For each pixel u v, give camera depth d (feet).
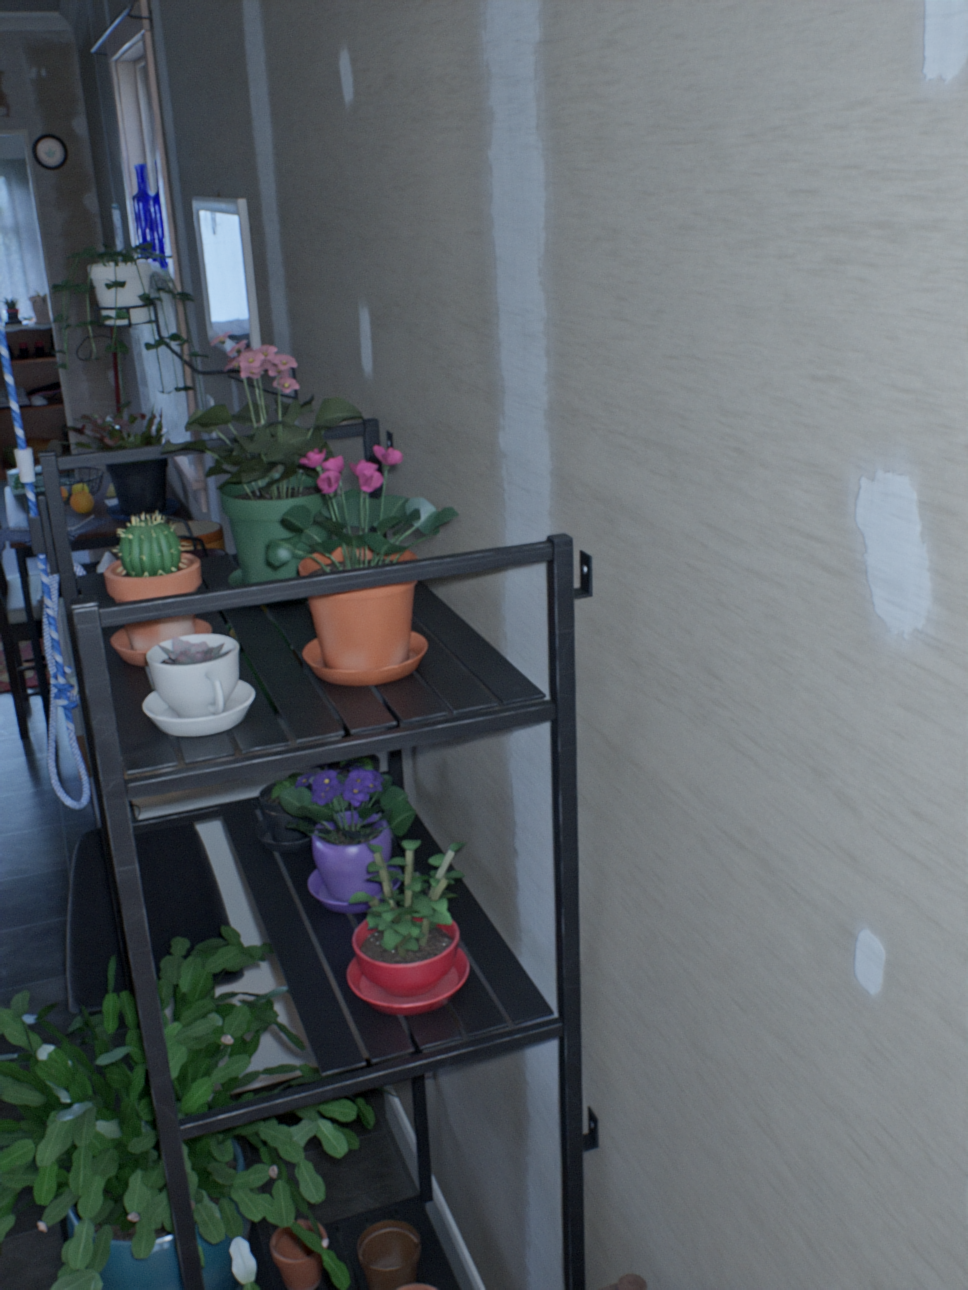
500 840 5.240
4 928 10.744
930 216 2.266
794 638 2.907
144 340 14.168
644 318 3.339
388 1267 6.834
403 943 4.515
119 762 3.591
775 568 2.935
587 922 4.446
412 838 5.709
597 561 3.873
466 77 4.245
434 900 4.540
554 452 4.052
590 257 3.583
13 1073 5.213
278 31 6.605
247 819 5.939
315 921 5.115
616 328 3.502
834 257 2.544
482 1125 6.259
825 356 2.625
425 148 4.744
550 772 4.555
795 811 3.023
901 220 2.340
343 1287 4.814
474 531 4.921
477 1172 6.506
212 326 10.099
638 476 3.520
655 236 3.214
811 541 2.780
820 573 2.768
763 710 3.088
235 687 3.964
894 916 2.712
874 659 2.634
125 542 4.374
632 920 4.064
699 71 2.899
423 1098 7.070
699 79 2.905
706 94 2.887
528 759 4.755
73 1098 5.161
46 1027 5.456
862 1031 2.901
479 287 4.446
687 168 3.016
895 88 2.297
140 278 6.851
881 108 2.341
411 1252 6.760
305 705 4.078
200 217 9.789
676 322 3.184
